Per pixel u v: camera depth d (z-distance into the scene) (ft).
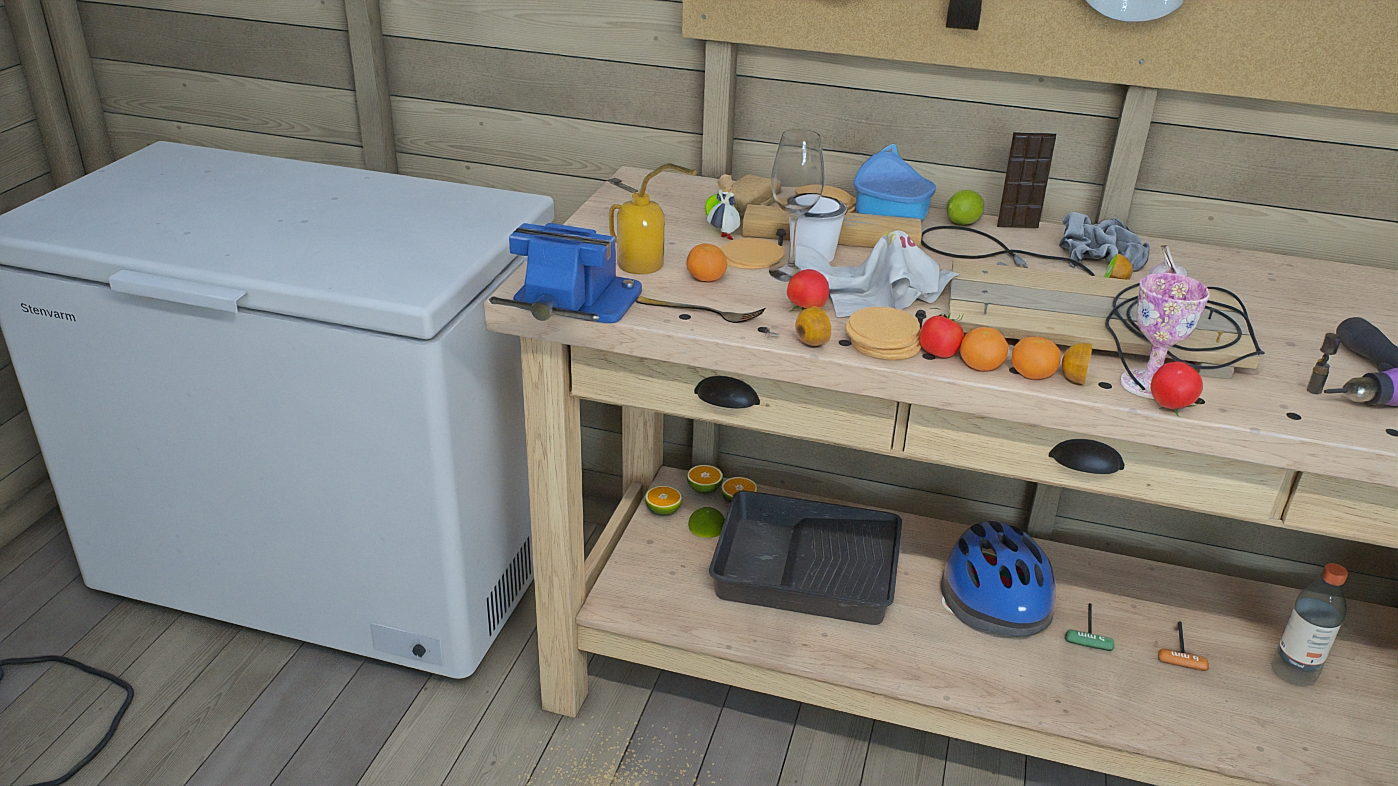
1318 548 7.491
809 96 6.939
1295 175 6.393
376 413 6.369
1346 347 5.531
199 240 6.551
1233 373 5.281
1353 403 5.085
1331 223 6.466
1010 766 7.034
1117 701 6.427
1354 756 6.142
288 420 6.587
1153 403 5.032
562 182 7.704
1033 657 6.702
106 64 8.262
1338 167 6.310
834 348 5.365
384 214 6.950
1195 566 7.815
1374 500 5.069
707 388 5.700
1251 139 6.363
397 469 6.538
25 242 6.476
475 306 6.434
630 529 7.602
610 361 5.847
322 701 7.308
